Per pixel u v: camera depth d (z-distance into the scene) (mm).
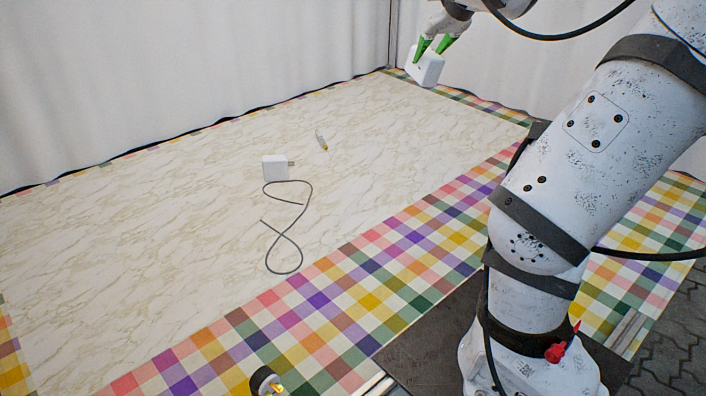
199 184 1160
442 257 948
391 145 1334
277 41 1463
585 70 1321
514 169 465
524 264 438
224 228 1018
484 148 1325
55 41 1047
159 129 1330
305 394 696
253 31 1405
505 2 687
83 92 1139
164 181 1171
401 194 1132
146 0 1148
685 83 350
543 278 535
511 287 554
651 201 1117
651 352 1800
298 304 842
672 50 343
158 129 1329
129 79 1218
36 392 690
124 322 802
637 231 1021
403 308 836
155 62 1232
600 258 948
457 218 1056
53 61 1065
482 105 1572
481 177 1199
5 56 998
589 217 406
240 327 798
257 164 1242
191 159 1261
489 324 607
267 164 1138
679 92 356
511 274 552
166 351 755
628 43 378
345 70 1721
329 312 827
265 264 921
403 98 1613
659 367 1740
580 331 751
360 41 1728
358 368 734
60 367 726
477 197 1125
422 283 888
